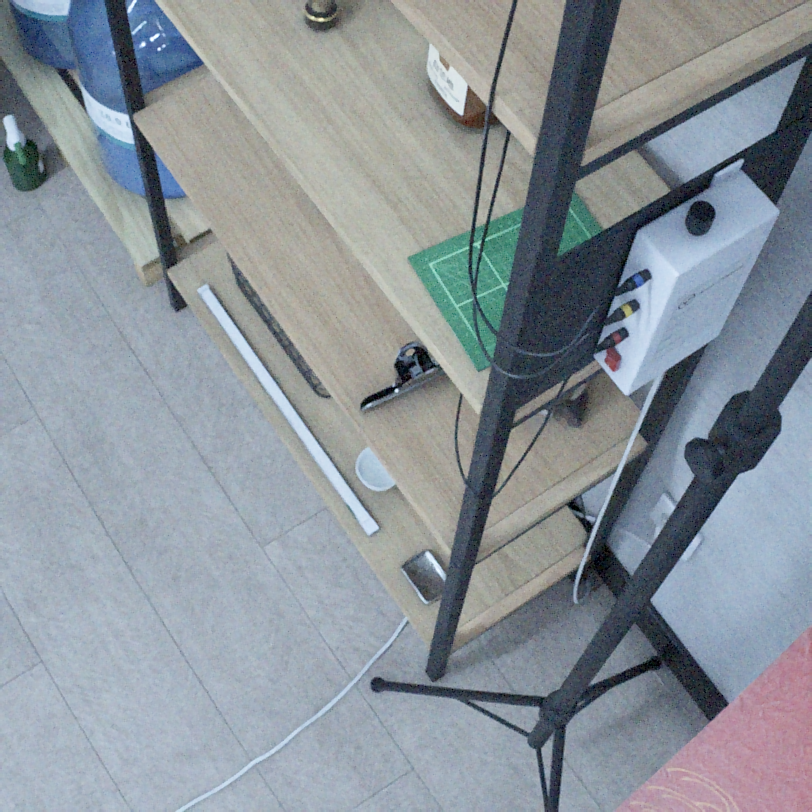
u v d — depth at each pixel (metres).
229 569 2.030
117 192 2.185
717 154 1.196
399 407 1.550
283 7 1.324
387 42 1.306
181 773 1.888
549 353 0.975
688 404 1.514
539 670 1.977
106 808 1.859
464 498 1.315
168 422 2.135
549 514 1.527
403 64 1.294
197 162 1.694
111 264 2.262
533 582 1.891
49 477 2.085
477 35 0.823
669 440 1.607
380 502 1.937
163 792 1.874
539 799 1.890
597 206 1.226
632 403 1.563
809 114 0.971
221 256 2.112
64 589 2.004
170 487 2.086
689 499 0.951
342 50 1.300
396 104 1.271
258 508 2.076
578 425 1.539
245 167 1.693
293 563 2.038
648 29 0.832
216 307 2.057
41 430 2.120
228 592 2.014
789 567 1.495
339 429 1.986
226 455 2.113
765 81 1.072
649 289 0.972
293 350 2.042
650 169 1.248
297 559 2.041
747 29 0.837
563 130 0.751
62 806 1.856
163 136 1.712
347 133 1.253
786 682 0.937
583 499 1.966
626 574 1.955
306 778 1.893
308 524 2.067
